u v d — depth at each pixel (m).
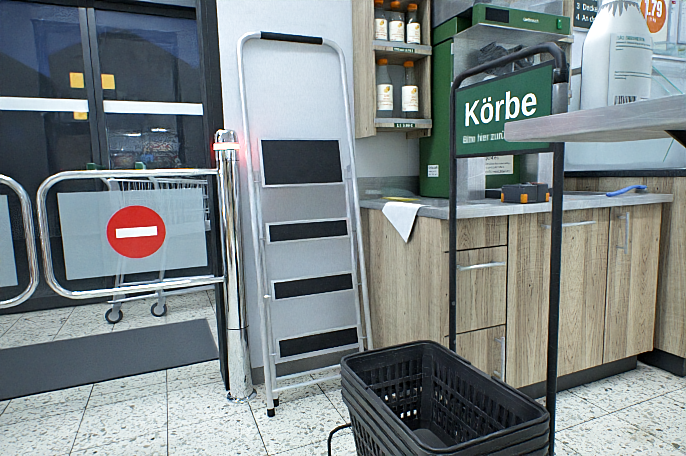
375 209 1.778
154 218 1.573
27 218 1.416
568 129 0.520
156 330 2.552
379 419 0.913
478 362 1.483
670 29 2.682
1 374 2.022
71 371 2.034
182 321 2.699
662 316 1.855
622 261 1.724
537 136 0.565
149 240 1.574
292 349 1.671
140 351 2.247
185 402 1.736
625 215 1.703
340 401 1.711
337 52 1.849
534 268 1.541
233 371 1.716
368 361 1.164
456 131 1.129
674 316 1.810
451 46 1.707
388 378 1.187
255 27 1.717
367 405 0.966
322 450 1.411
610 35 0.565
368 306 1.797
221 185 1.626
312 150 1.765
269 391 1.616
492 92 0.997
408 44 1.753
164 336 2.451
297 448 1.425
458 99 1.112
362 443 1.077
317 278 1.731
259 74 1.742
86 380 1.938
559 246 0.861
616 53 0.564
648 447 1.381
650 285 1.810
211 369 2.027
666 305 1.837
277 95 1.779
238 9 1.686
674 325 1.813
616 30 0.563
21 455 1.427
